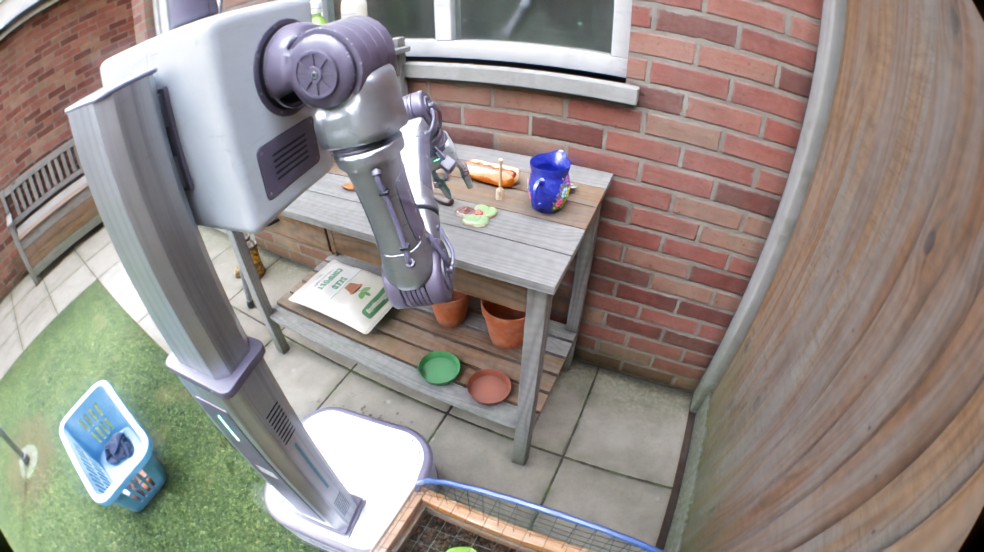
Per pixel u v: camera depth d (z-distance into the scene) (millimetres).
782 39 765
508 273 837
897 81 389
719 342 1367
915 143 355
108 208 355
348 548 876
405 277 577
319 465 772
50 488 895
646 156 1137
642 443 1396
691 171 1097
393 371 1409
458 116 1327
